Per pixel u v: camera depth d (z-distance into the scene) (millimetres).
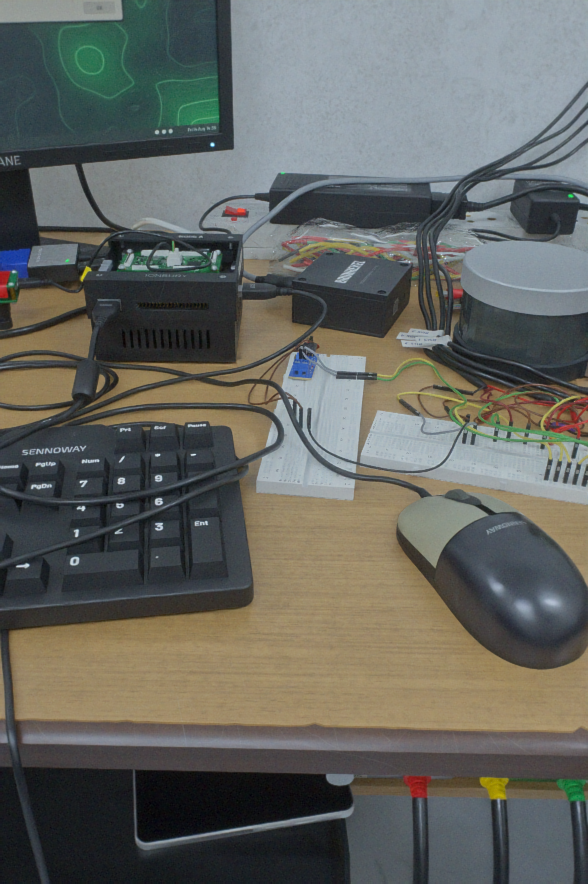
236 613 367
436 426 494
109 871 555
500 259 570
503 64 769
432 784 939
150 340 569
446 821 1080
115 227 772
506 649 342
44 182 837
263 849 573
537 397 538
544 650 335
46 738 313
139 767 320
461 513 379
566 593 339
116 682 332
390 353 600
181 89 684
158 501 394
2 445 423
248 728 315
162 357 576
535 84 778
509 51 763
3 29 604
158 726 315
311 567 394
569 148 810
